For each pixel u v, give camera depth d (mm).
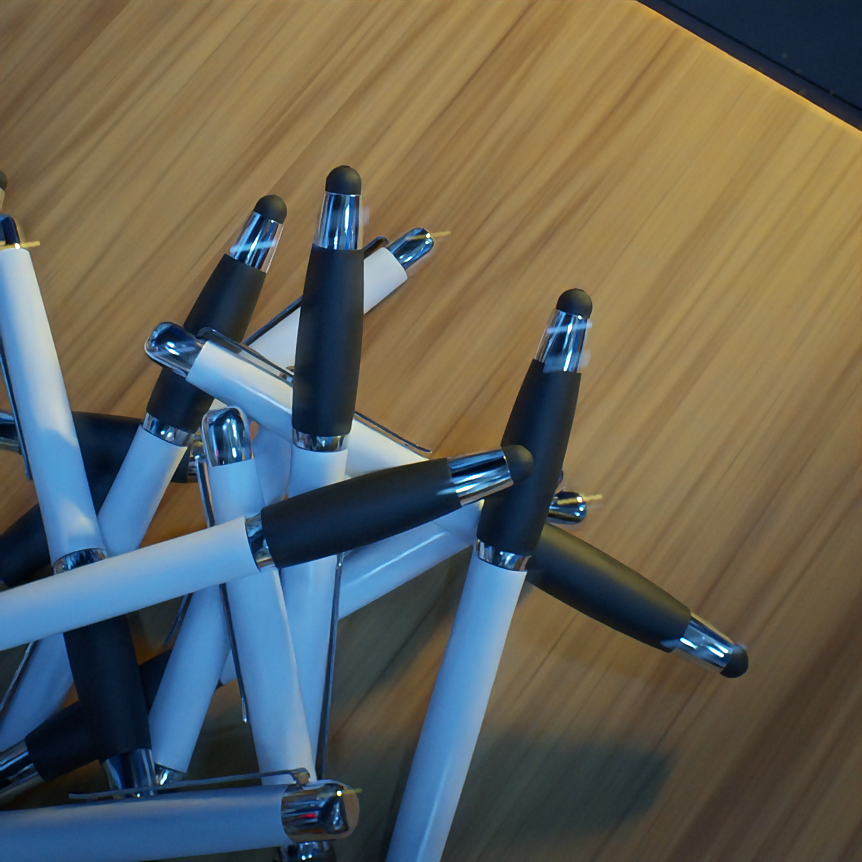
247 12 437
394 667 360
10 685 350
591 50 423
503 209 406
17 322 366
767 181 403
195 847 294
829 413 376
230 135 421
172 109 426
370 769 351
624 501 372
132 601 321
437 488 318
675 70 418
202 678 332
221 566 319
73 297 405
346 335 327
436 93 421
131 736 320
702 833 340
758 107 412
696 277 393
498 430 381
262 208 356
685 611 341
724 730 349
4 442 365
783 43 1246
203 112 425
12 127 428
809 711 349
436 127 417
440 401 386
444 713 328
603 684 355
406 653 361
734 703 351
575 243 400
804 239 395
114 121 426
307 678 335
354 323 328
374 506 317
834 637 355
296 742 325
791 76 1233
